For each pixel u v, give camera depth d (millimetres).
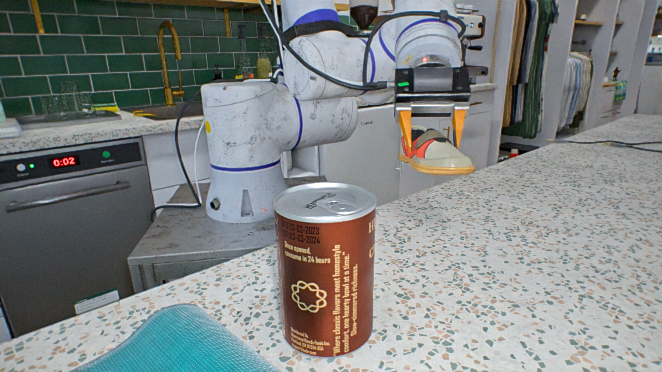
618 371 281
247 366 262
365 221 274
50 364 297
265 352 305
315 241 265
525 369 284
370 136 2033
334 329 288
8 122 1463
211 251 741
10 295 1204
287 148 925
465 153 2755
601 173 730
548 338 314
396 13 591
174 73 1937
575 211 560
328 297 279
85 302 1349
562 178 706
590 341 310
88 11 1656
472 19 2607
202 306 363
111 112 1572
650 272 404
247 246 756
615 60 4963
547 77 3747
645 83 6036
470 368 286
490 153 3174
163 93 1926
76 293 1324
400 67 612
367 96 762
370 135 2031
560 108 3808
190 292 385
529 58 3194
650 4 5048
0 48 1505
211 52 2032
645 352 298
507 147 3888
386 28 673
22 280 1215
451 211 569
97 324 341
